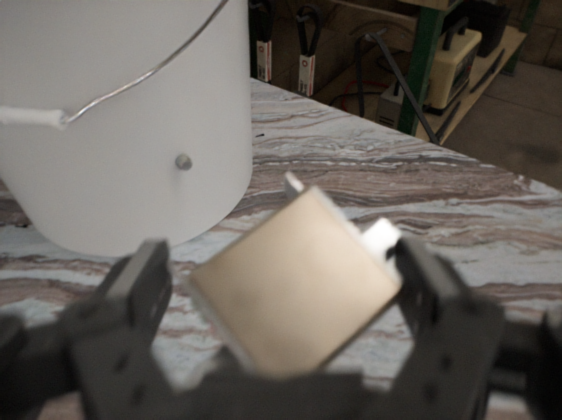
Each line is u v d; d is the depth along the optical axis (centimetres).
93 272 43.5
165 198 40.2
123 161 35.8
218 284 12.7
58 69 29.3
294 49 164.7
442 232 46.0
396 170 53.1
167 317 39.8
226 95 38.8
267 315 12.4
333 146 56.6
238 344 12.1
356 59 107.6
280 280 12.8
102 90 31.1
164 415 6.5
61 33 27.7
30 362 9.8
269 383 8.2
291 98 64.8
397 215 47.9
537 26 233.8
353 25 112.2
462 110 176.3
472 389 7.2
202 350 37.5
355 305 12.6
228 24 35.3
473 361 7.8
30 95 30.6
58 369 10.0
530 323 10.5
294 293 12.7
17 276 43.4
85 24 27.8
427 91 168.2
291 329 12.3
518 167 185.5
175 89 33.8
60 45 28.2
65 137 33.3
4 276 43.4
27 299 41.5
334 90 189.2
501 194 49.8
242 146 45.5
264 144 57.2
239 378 8.5
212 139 39.8
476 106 218.0
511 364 9.9
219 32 34.5
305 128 59.5
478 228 46.3
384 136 57.8
